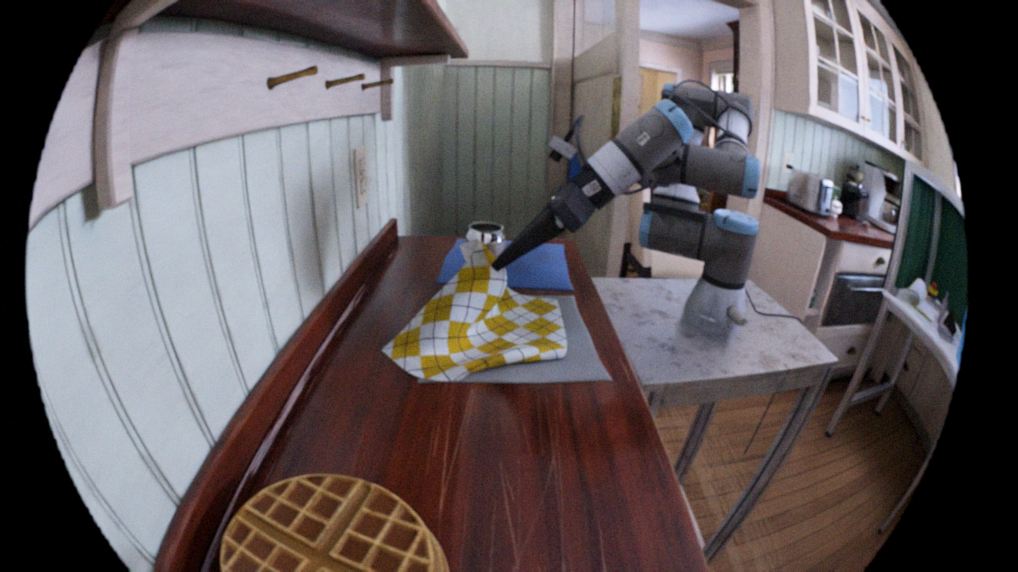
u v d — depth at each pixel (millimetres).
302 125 485
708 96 616
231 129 303
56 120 76
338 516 264
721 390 568
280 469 337
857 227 1460
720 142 527
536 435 411
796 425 625
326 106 512
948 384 790
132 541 134
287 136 448
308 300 544
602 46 1112
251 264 392
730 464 1367
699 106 625
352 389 467
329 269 620
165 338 250
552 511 320
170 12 174
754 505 737
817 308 1559
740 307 660
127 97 143
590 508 321
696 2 3095
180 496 229
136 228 212
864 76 1245
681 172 529
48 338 105
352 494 287
